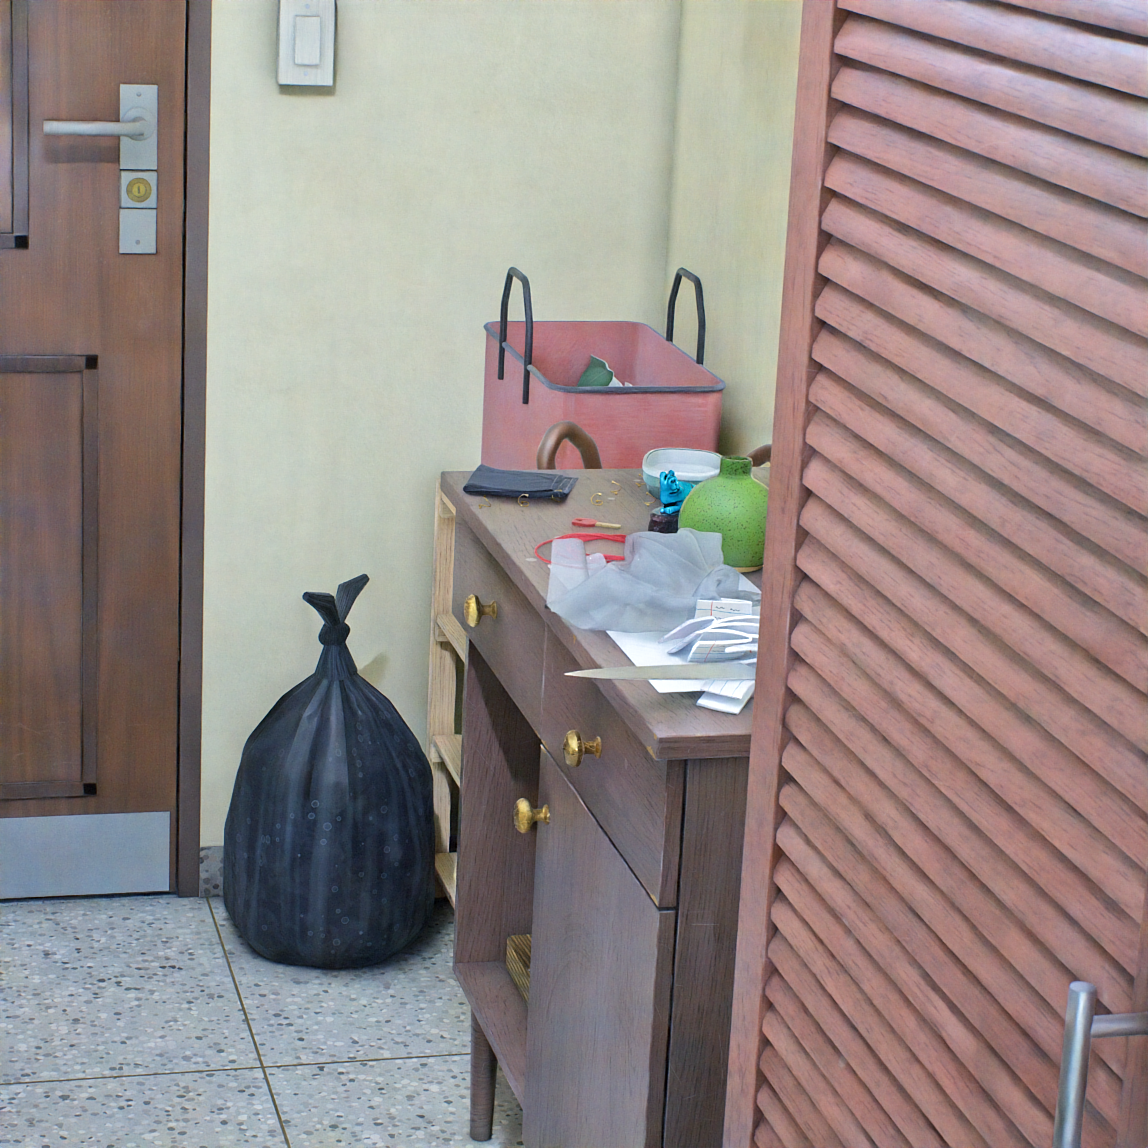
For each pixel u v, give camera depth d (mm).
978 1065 1501
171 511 3887
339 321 3871
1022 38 1420
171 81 3726
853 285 1656
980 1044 1508
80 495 3850
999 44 1443
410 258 3870
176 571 3912
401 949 3911
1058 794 1411
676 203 3904
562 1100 2787
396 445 3939
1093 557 1360
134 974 3790
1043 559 1405
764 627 1819
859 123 1654
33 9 3658
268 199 3800
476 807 3299
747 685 2459
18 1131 3354
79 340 3791
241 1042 3610
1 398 3787
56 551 3863
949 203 1528
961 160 1509
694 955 2464
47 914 3966
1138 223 1310
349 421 3913
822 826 1738
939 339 1530
